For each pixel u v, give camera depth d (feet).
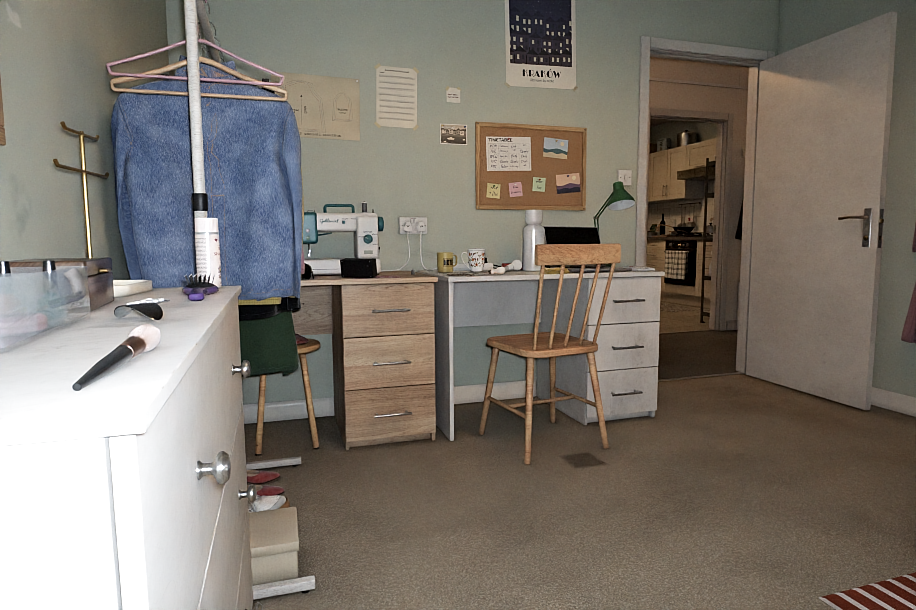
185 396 1.797
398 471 7.387
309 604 4.689
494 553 5.439
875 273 9.476
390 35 9.453
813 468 7.362
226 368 3.169
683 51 11.085
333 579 5.035
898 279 9.649
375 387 8.121
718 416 9.551
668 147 27.871
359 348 7.997
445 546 5.570
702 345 15.857
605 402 9.159
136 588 1.199
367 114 9.471
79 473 1.142
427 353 8.299
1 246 3.123
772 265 11.543
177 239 5.233
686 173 25.260
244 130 5.403
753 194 12.114
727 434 8.673
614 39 10.660
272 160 5.381
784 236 11.230
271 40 8.925
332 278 7.997
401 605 4.670
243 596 3.637
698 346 15.716
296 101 9.117
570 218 10.758
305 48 9.084
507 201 10.320
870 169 9.478
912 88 9.306
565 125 10.539
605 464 7.564
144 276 5.140
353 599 4.752
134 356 1.603
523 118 10.284
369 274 8.018
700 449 8.068
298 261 5.565
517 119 10.253
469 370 10.460
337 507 6.399
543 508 6.342
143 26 6.892
